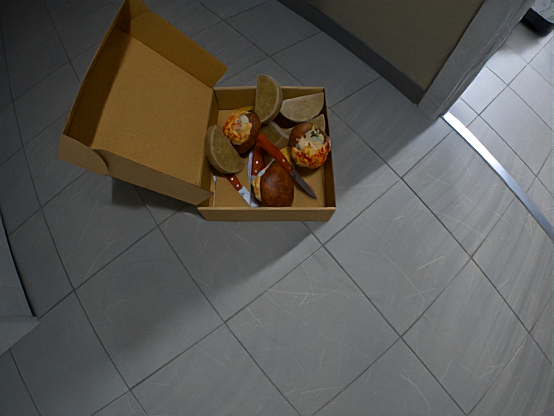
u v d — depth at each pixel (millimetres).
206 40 930
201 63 629
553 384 532
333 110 817
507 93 878
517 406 521
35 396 525
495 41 517
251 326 613
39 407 516
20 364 551
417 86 775
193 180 612
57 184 732
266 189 625
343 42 905
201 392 558
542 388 531
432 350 588
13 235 674
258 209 609
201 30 953
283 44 919
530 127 825
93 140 435
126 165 416
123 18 484
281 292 640
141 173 446
